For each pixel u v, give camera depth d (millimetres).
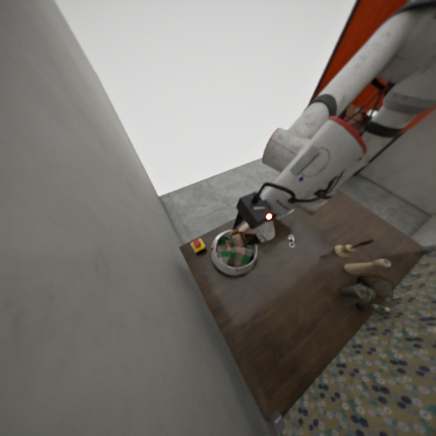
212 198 1852
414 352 343
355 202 833
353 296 519
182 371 237
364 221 759
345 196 859
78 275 147
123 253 258
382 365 359
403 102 279
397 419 265
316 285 580
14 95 198
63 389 92
